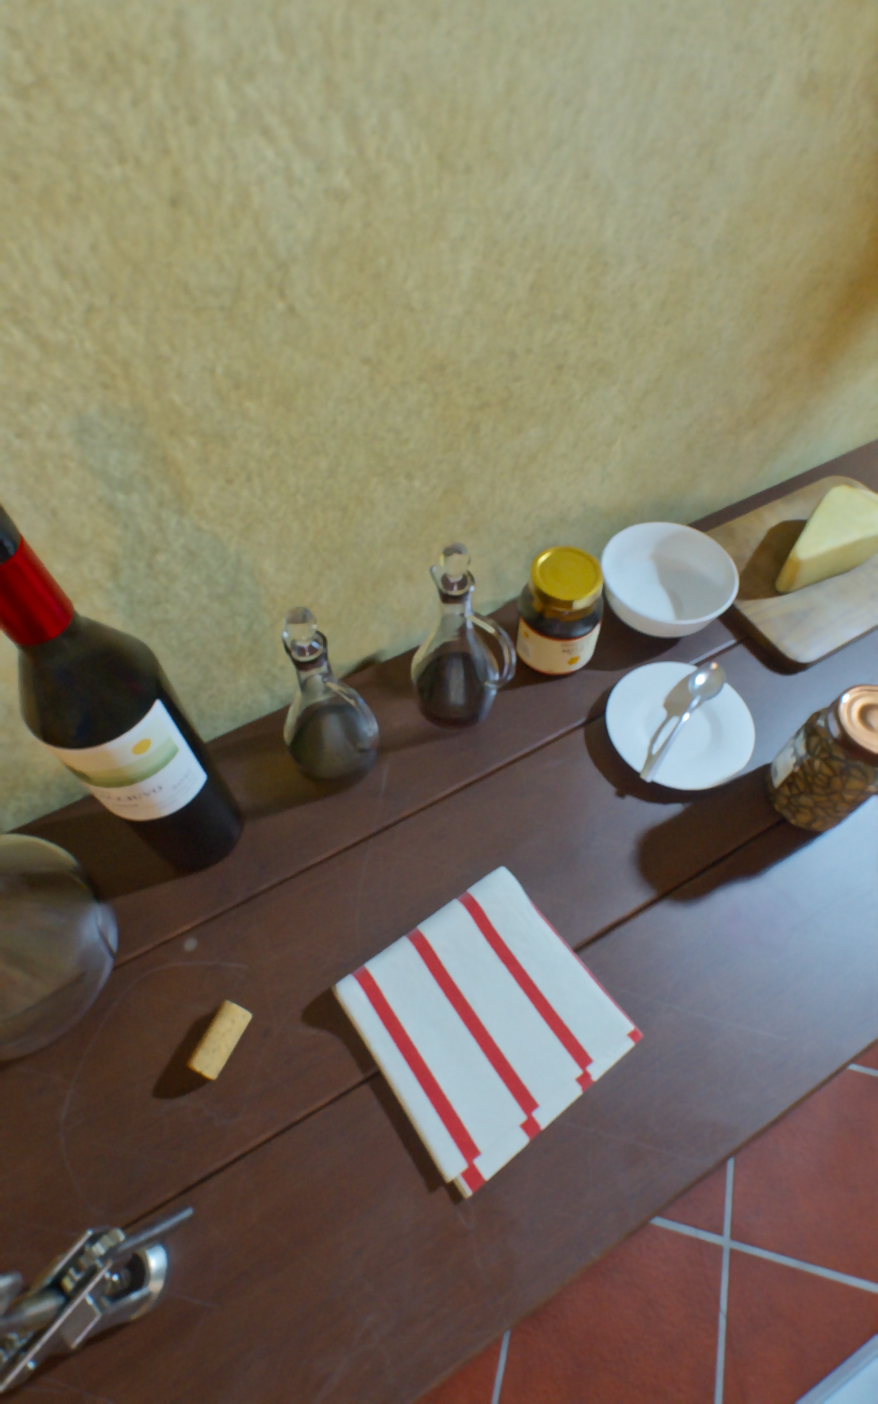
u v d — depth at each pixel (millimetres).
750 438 713
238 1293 398
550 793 568
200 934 506
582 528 680
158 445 401
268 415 423
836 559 644
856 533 633
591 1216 418
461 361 465
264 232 347
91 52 270
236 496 454
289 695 640
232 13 282
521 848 543
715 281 527
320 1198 422
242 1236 412
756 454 742
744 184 474
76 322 335
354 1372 380
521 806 561
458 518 579
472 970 489
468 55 335
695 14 375
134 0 266
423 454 508
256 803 562
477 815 557
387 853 540
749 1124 444
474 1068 456
